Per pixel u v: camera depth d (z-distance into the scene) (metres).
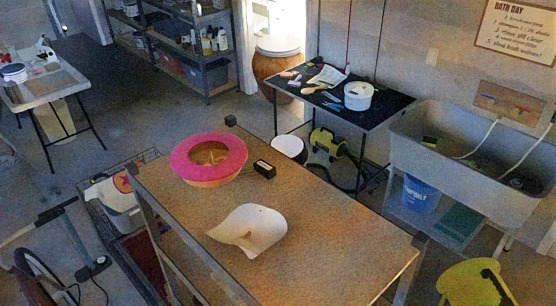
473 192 2.114
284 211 1.005
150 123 4.006
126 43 5.473
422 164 2.288
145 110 4.212
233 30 4.034
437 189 2.523
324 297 0.808
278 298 0.809
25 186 3.273
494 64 2.300
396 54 2.770
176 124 3.981
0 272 2.591
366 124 2.523
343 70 3.144
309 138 3.516
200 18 3.701
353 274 0.851
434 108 2.621
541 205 2.477
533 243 2.641
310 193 1.055
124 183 2.155
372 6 2.736
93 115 4.155
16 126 4.016
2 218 2.984
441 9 2.385
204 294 1.163
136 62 5.196
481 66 2.363
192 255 1.278
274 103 3.151
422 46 2.593
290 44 3.885
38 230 2.881
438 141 2.659
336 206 1.015
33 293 1.728
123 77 4.853
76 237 2.381
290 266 0.871
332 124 3.621
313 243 0.921
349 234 0.940
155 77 4.831
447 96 2.624
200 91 4.314
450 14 2.359
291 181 1.095
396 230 0.947
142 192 1.088
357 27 2.914
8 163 3.239
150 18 4.822
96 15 5.357
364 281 0.836
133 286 2.492
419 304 2.355
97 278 2.543
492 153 2.447
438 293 2.410
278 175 1.116
